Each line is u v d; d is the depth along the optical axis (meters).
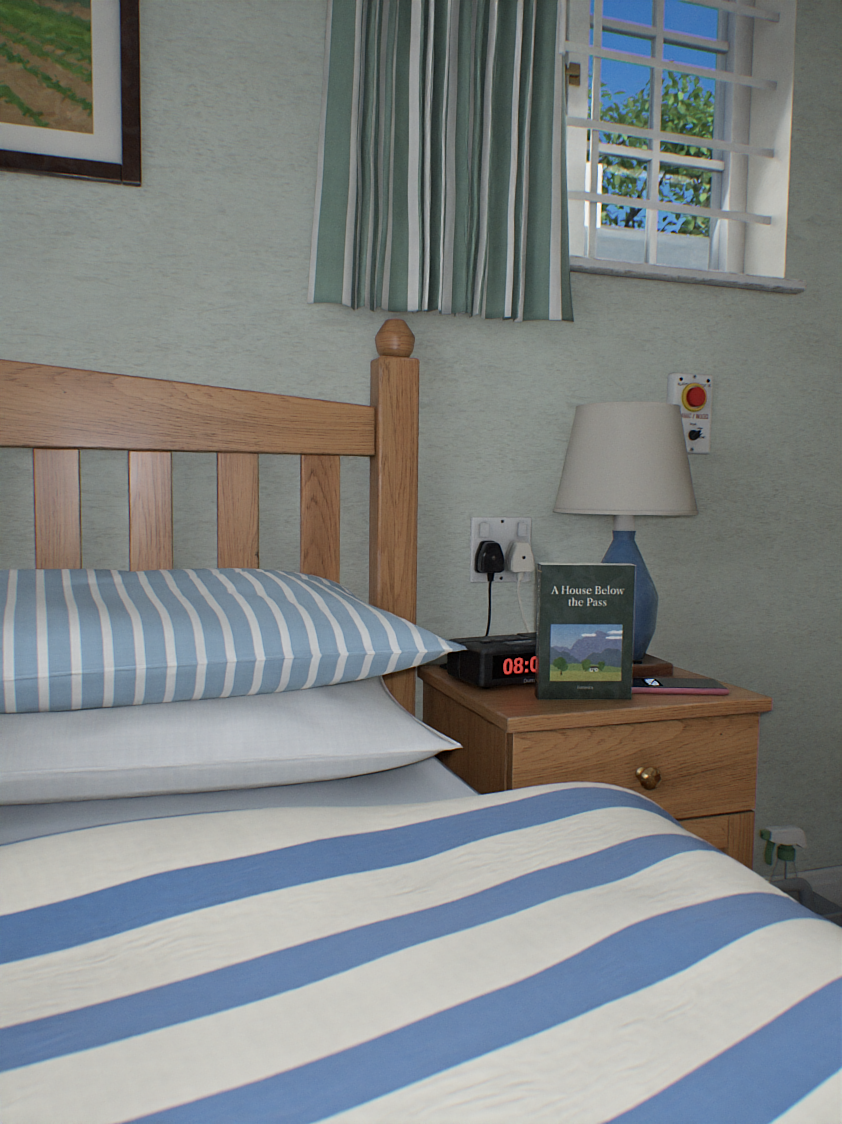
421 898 0.621
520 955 0.538
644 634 1.510
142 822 0.669
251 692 0.982
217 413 1.386
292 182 1.450
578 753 1.271
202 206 1.408
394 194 1.457
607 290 1.650
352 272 1.439
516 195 1.500
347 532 1.527
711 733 1.343
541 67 1.487
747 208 1.871
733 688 1.417
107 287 1.373
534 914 0.588
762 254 1.831
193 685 0.936
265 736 0.972
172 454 1.424
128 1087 0.429
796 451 1.818
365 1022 0.478
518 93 1.459
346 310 1.495
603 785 0.813
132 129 1.351
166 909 0.582
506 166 1.490
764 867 1.878
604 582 1.315
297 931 0.572
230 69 1.405
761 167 1.830
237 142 1.417
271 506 1.481
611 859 0.665
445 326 1.554
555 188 1.505
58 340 1.356
